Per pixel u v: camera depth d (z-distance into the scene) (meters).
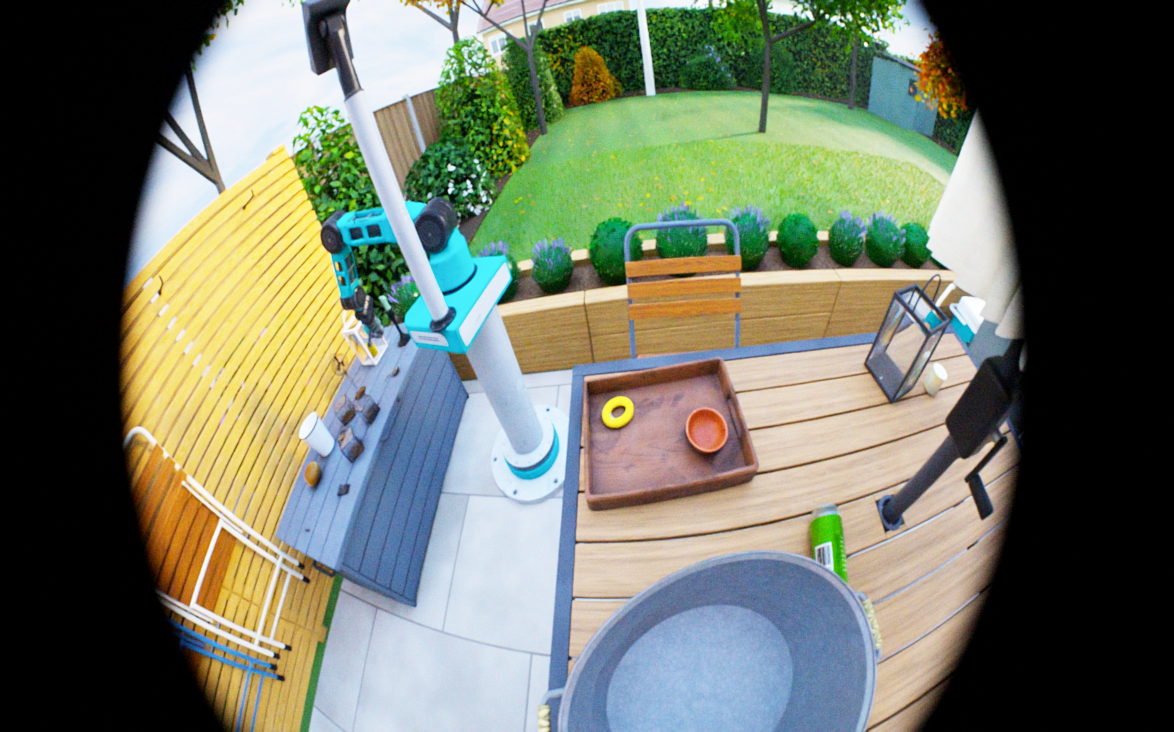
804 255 1.385
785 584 0.322
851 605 0.232
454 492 1.528
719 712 0.320
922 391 0.495
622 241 1.524
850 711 0.171
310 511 0.927
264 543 0.827
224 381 0.766
